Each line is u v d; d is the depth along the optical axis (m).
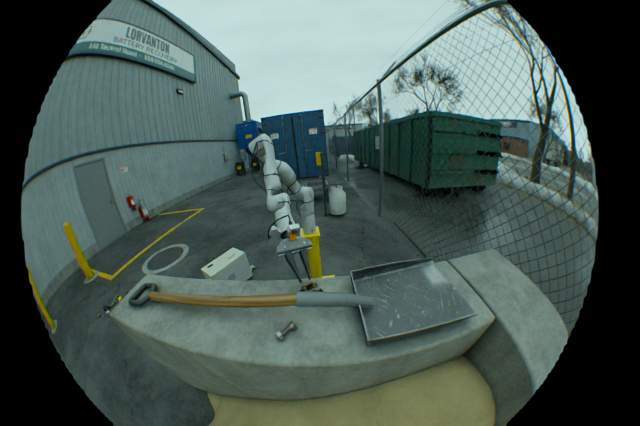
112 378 0.395
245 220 3.210
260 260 1.968
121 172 3.138
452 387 0.264
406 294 0.427
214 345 0.346
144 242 2.675
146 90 3.508
